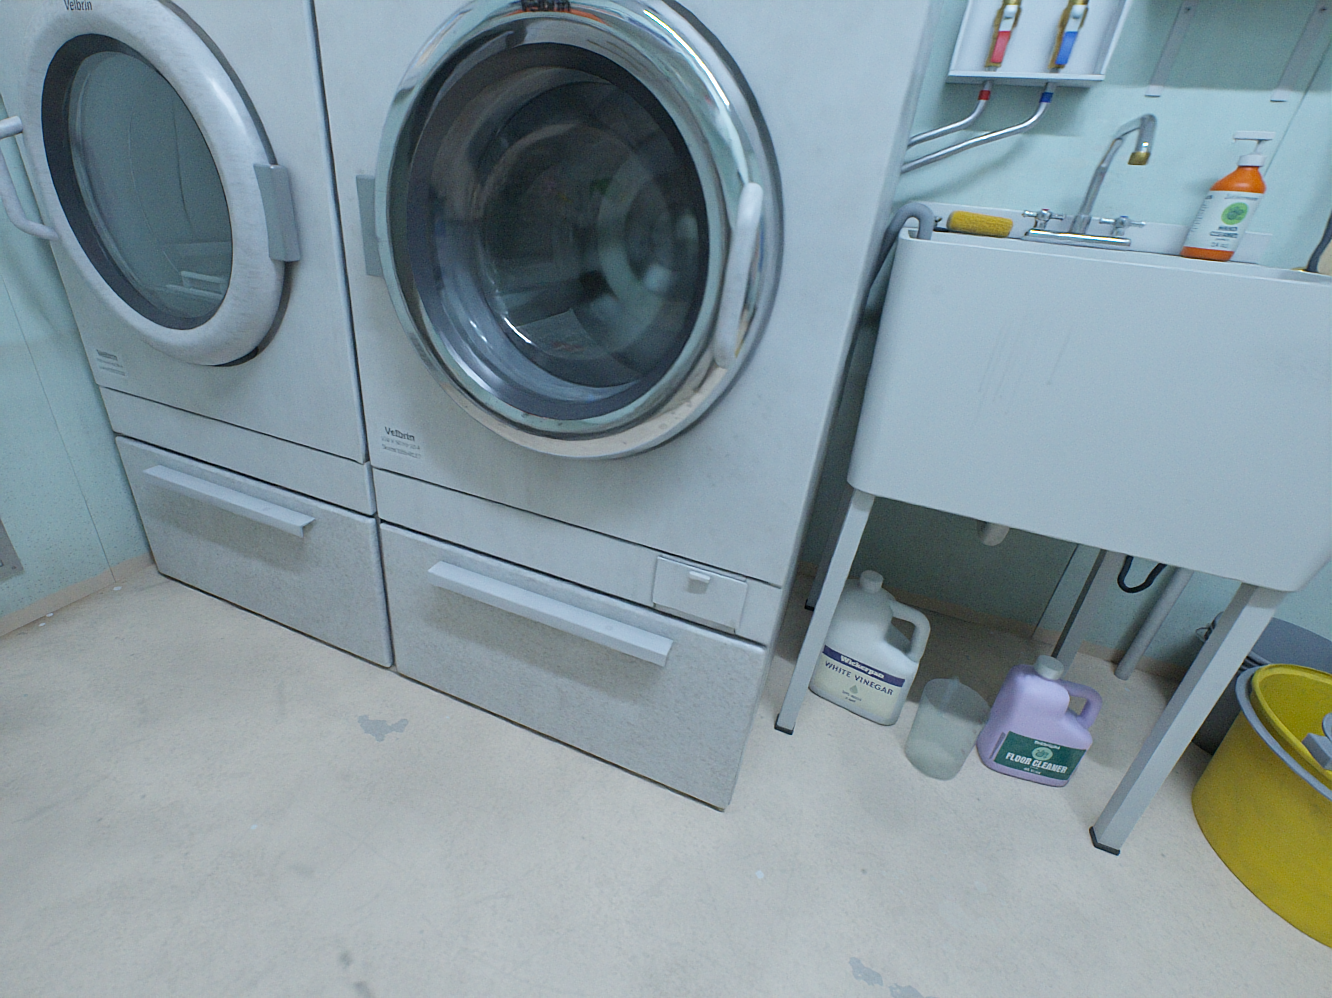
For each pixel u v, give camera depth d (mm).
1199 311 663
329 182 811
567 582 939
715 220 599
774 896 891
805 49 552
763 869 925
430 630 1102
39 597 1256
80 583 1321
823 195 592
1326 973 862
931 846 983
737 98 563
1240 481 717
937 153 1126
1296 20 949
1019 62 1085
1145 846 1016
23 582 1224
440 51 633
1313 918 894
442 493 958
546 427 774
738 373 701
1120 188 1106
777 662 1341
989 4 1070
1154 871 978
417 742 1074
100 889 821
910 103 707
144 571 1431
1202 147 1045
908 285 763
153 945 770
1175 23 998
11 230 1078
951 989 804
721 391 688
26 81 882
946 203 1215
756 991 782
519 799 993
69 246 995
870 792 1063
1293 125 994
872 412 853
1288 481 699
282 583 1228
